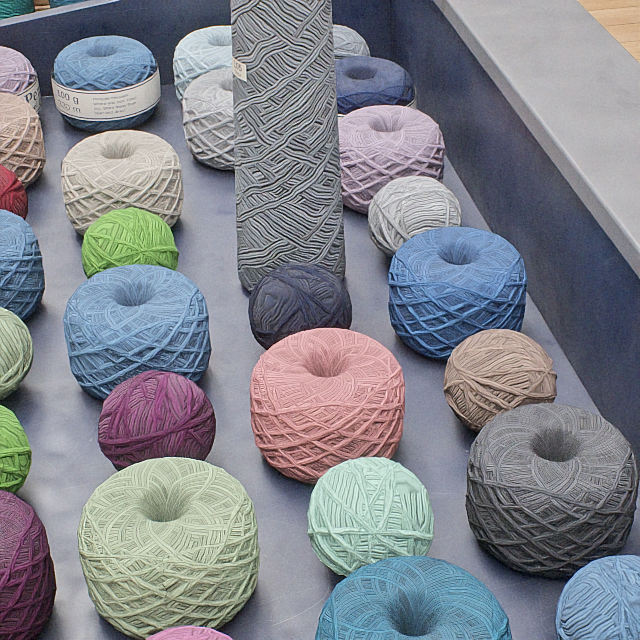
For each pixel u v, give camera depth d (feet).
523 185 3.388
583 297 3.048
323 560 2.543
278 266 3.187
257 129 3.166
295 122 3.141
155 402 2.726
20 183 3.659
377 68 4.113
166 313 2.984
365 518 2.458
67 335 3.041
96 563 2.388
